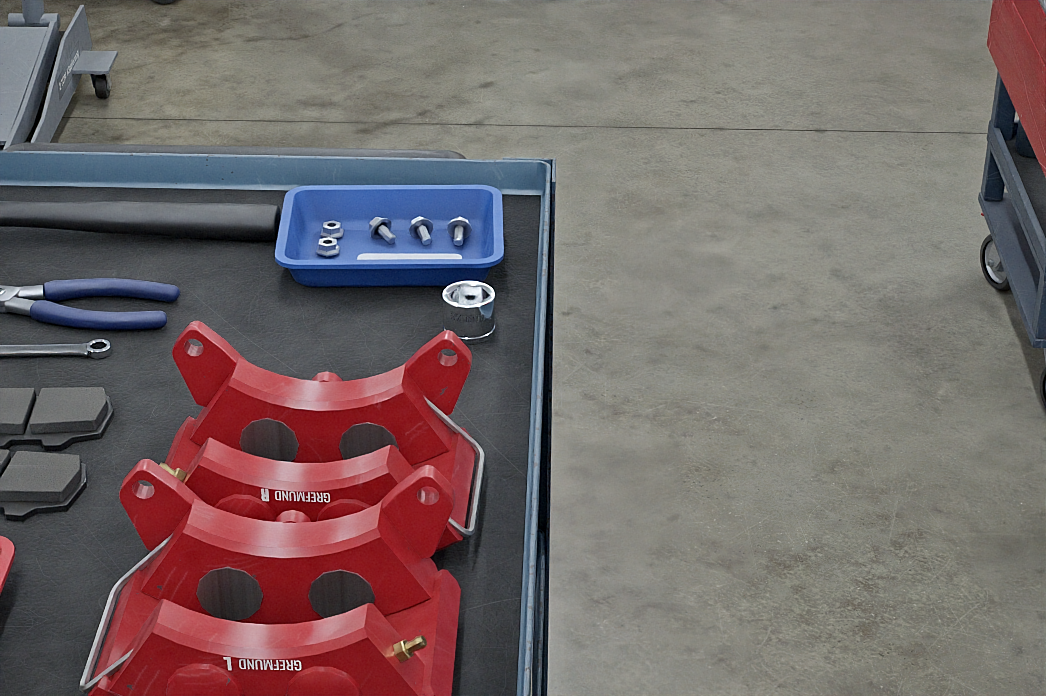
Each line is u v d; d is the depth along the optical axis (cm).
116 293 146.0
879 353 314.4
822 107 395.7
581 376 308.0
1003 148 311.7
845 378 307.9
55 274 149.6
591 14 437.9
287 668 103.1
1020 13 131.6
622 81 406.3
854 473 285.7
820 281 334.4
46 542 120.7
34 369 137.9
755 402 301.8
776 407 300.6
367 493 115.6
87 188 162.0
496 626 114.1
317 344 141.0
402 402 122.2
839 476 285.0
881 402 302.0
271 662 103.0
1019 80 131.5
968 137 384.0
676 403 301.4
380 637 103.2
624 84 405.0
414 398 122.8
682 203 359.1
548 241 152.2
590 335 318.7
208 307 145.4
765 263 339.8
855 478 284.6
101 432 130.4
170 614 103.3
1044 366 311.3
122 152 167.8
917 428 295.9
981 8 442.3
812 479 284.3
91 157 161.4
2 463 125.7
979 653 251.4
